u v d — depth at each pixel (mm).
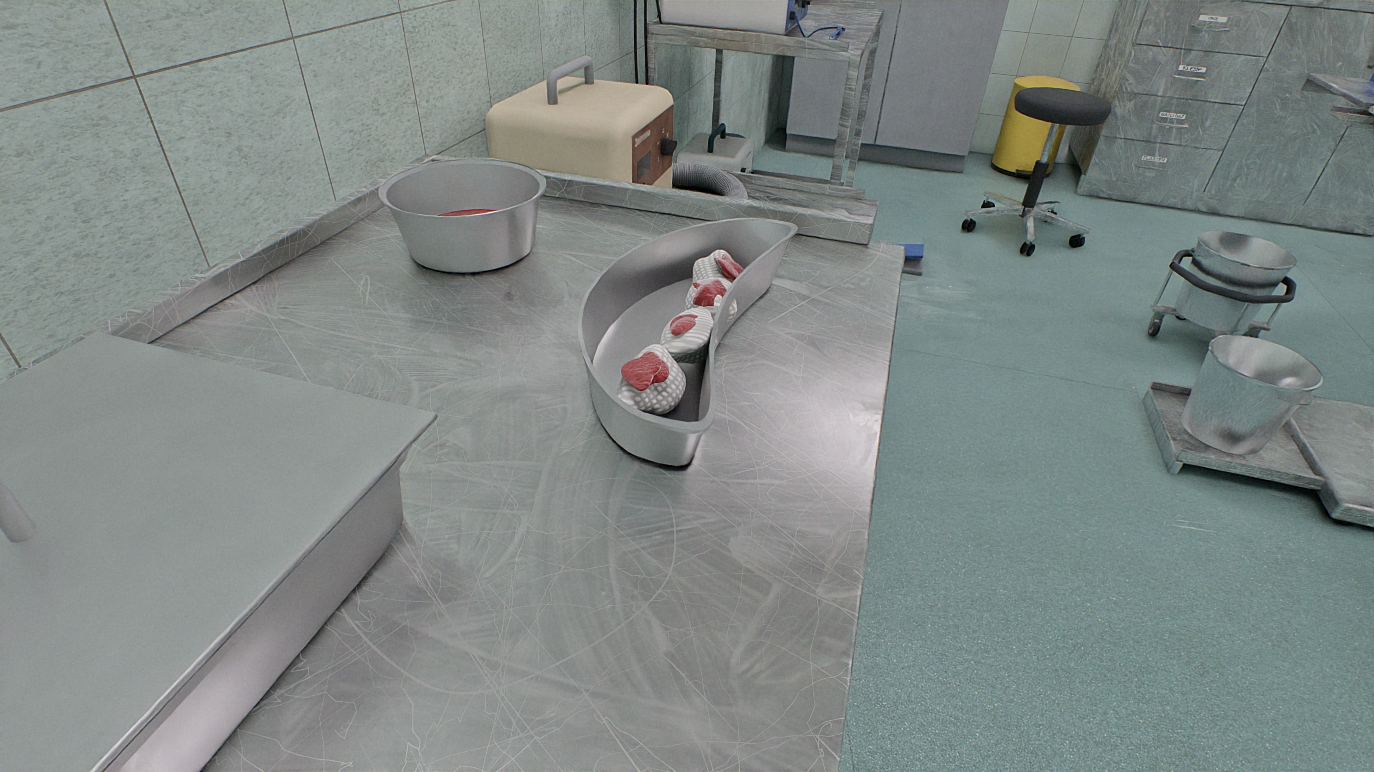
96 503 250
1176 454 1723
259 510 250
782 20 1571
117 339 335
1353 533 1595
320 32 818
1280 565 1512
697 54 2268
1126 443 1832
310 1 795
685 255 501
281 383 311
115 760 182
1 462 265
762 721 249
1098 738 1189
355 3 859
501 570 298
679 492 339
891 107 3376
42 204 578
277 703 247
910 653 1312
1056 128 2656
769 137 3864
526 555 305
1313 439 1751
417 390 397
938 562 1490
